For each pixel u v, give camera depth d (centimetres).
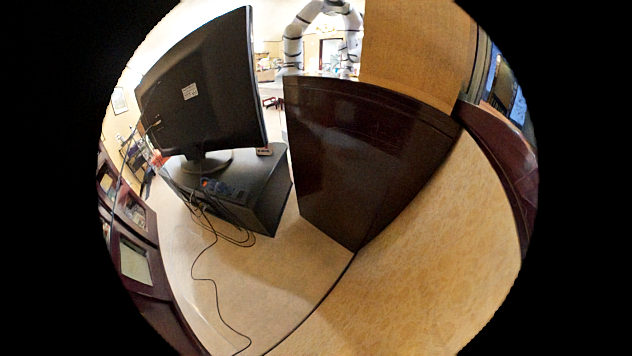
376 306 11.5
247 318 35.8
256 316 37.7
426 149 17.7
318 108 27.6
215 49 20.7
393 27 9.0
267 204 55.6
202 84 27.0
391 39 10.7
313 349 11.0
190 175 51.0
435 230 11.2
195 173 50.5
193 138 42.3
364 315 11.8
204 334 19.0
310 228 74.5
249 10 14.7
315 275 56.2
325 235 71.8
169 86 21.9
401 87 15.2
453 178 11.7
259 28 217.8
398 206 28.6
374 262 26.6
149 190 77.8
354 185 34.9
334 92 22.9
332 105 25.0
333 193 43.3
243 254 60.2
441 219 11.0
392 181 26.3
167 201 75.0
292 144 42.1
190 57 17.9
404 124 18.2
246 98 37.5
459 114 10.3
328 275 56.3
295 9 135.9
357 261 46.1
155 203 69.9
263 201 51.5
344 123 26.0
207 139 43.9
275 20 183.5
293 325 37.0
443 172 15.5
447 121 12.7
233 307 38.2
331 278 55.2
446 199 11.8
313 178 45.8
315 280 54.4
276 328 34.8
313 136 34.0
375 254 30.4
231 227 70.5
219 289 43.1
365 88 18.7
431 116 14.2
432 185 18.4
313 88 25.2
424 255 10.5
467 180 8.4
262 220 51.9
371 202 34.2
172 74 19.0
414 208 22.6
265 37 327.3
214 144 50.2
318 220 65.6
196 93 28.6
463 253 5.0
